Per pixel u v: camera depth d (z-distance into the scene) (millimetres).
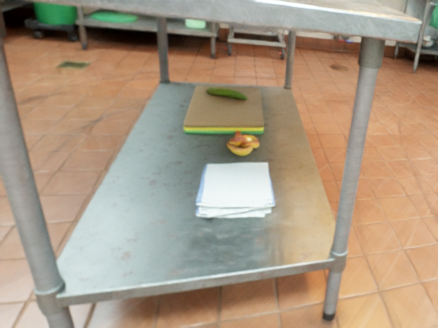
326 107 2502
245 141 1306
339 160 1867
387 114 2599
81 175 1365
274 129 1511
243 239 912
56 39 2729
